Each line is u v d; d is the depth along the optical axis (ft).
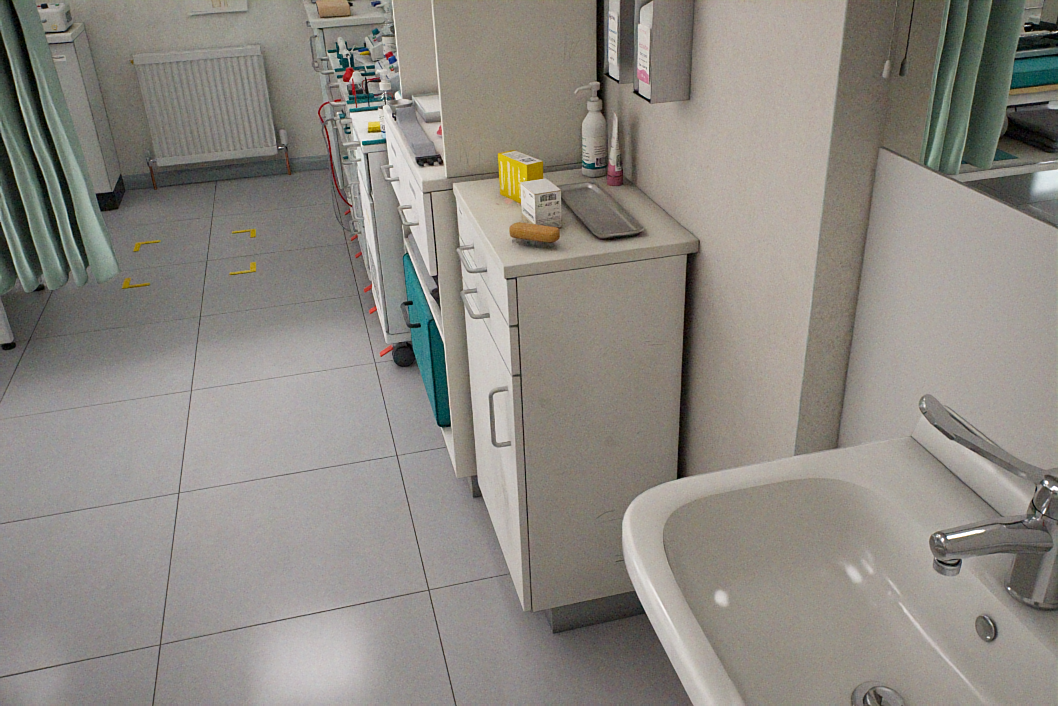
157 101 15.943
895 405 4.394
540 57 6.759
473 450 8.145
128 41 15.714
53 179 9.867
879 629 3.631
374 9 14.611
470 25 6.540
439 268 7.302
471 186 6.798
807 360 4.689
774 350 4.985
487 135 6.921
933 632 3.500
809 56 4.226
